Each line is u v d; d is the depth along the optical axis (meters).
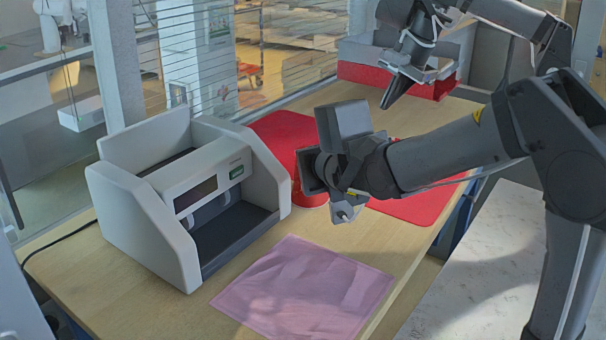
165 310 0.597
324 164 0.598
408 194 0.484
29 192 2.486
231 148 0.723
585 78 1.336
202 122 0.797
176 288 0.637
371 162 0.505
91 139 2.638
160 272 0.635
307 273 0.673
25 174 2.232
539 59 0.681
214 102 1.530
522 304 0.664
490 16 0.680
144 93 3.410
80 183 2.597
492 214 0.896
